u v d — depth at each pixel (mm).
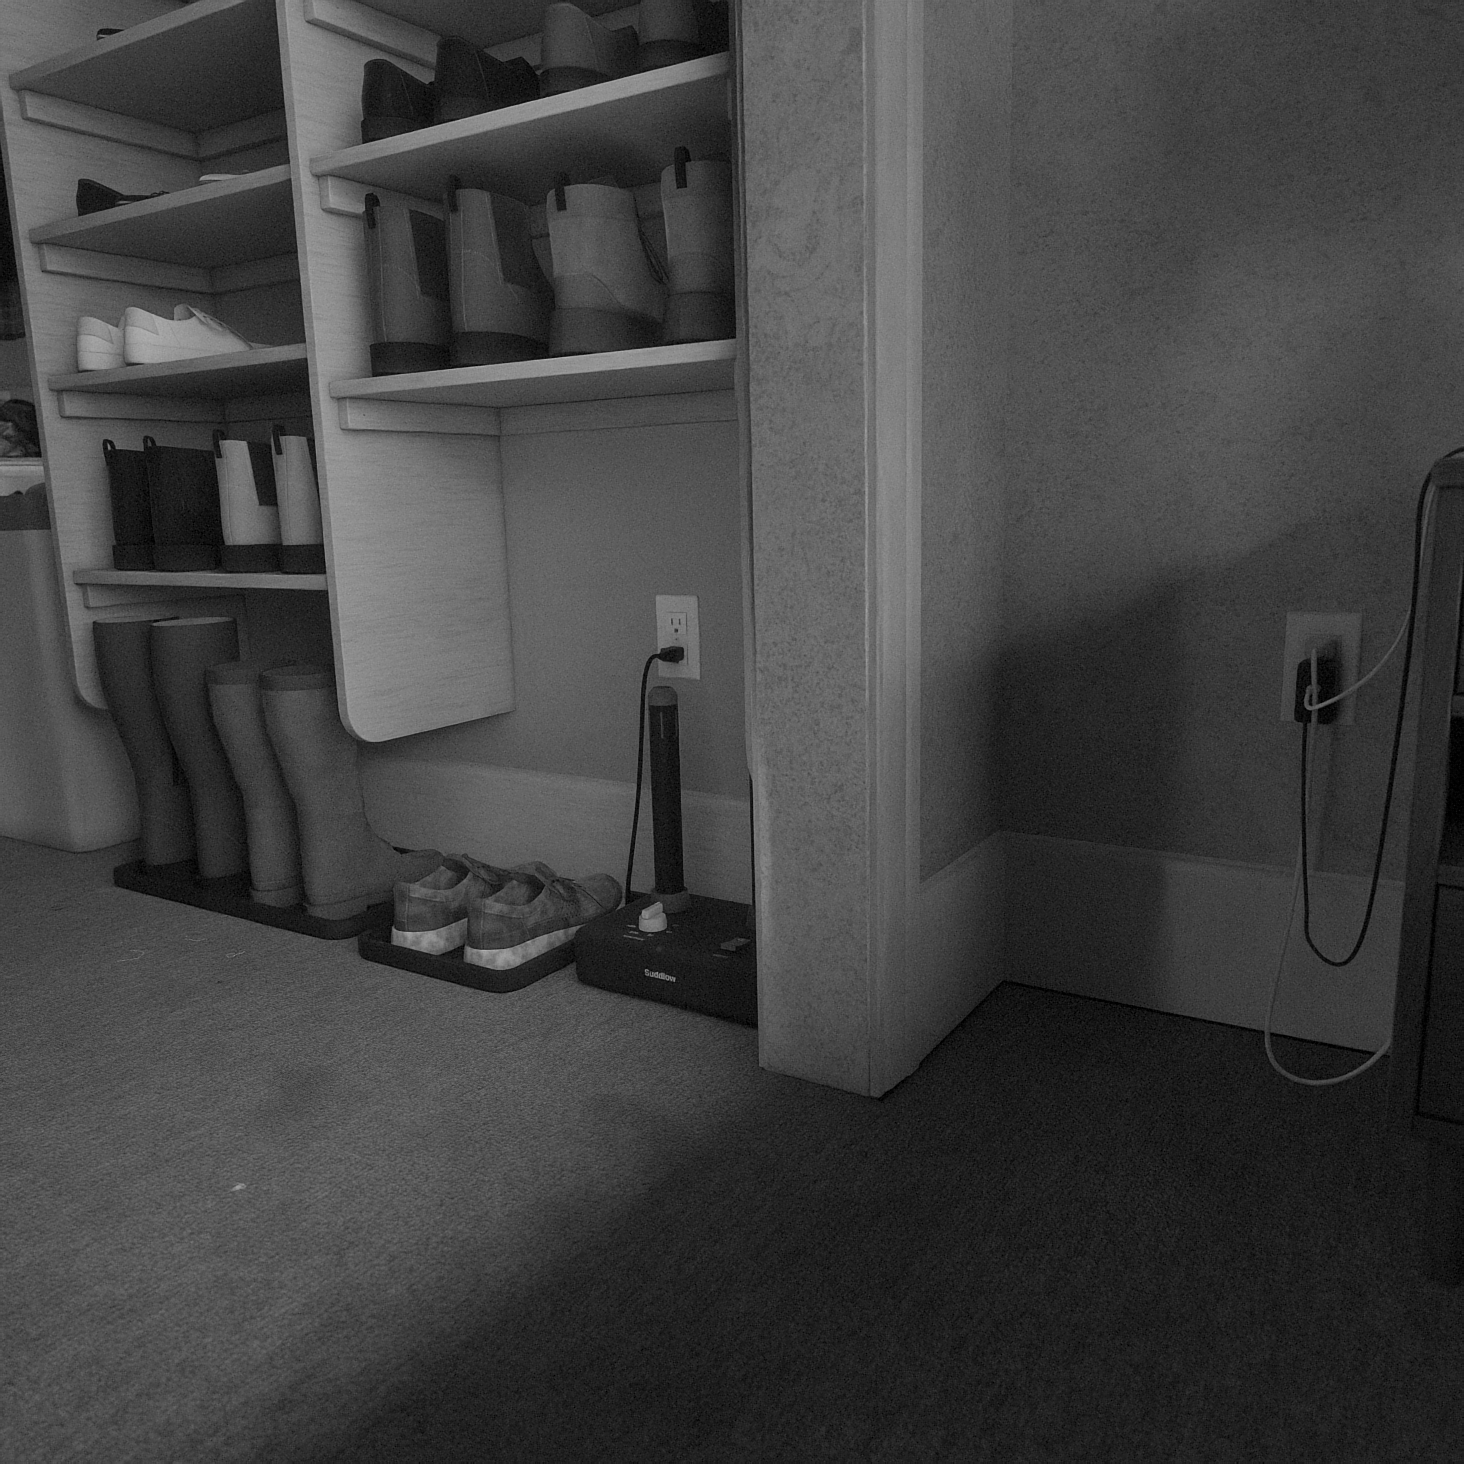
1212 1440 758
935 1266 935
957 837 1348
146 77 1716
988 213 1277
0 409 3414
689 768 1693
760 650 1174
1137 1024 1346
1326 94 1152
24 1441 782
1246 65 1183
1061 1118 1150
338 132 1488
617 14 1521
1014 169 1317
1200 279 1238
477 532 1745
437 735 1949
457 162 1424
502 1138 1140
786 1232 983
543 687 1810
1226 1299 889
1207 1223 981
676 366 1254
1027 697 1413
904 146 1063
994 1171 1063
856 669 1122
